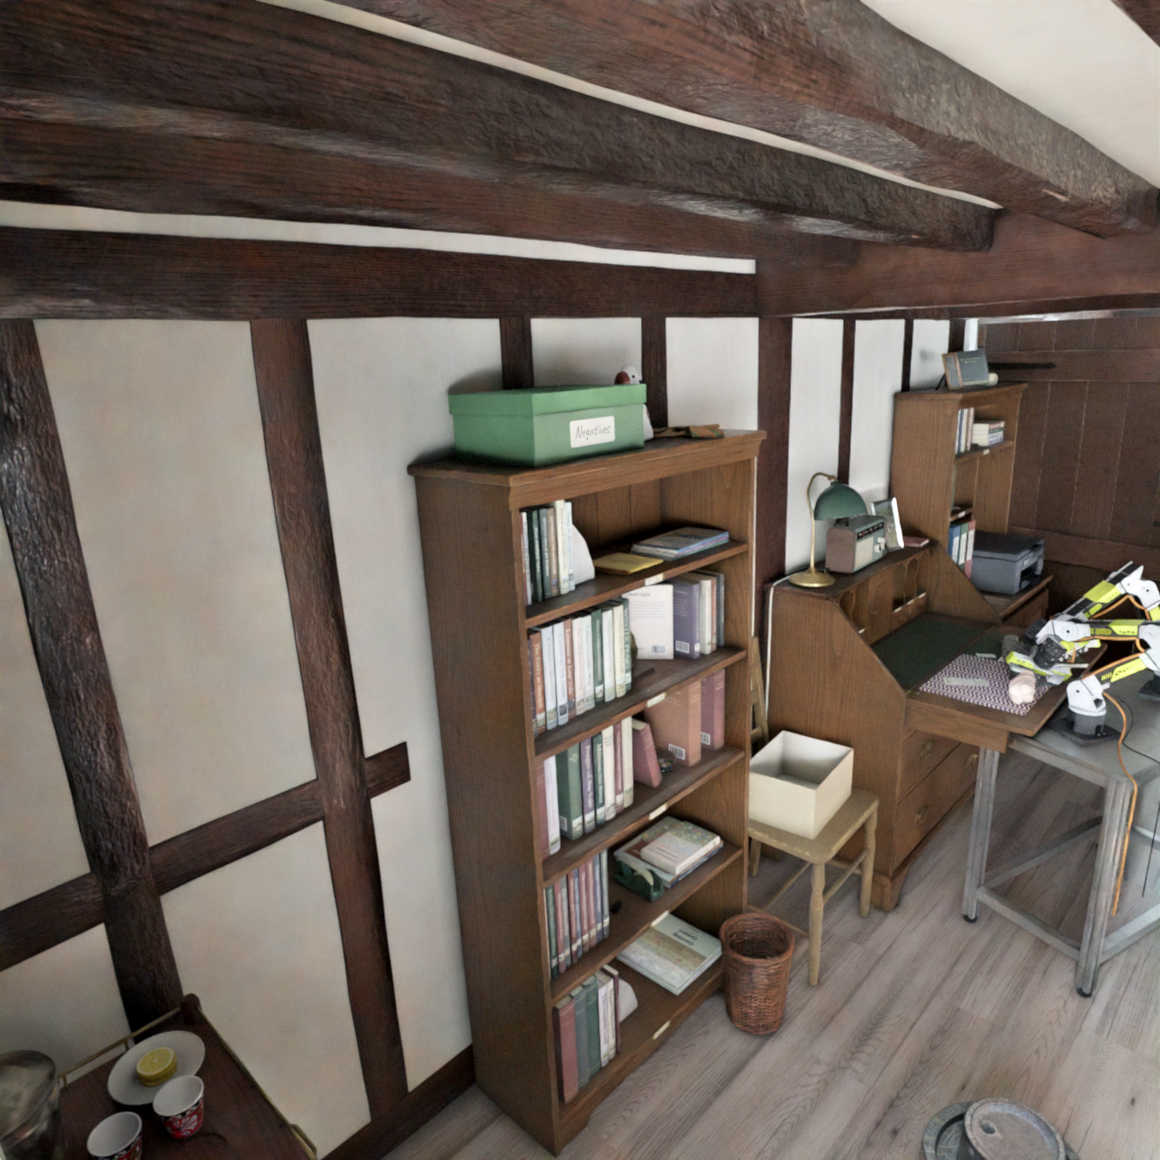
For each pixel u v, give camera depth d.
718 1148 1.923
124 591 1.316
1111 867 2.177
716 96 0.690
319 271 1.460
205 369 1.351
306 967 1.691
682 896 2.144
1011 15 0.776
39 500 1.203
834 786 2.437
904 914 2.691
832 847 2.313
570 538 1.706
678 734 2.175
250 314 1.383
